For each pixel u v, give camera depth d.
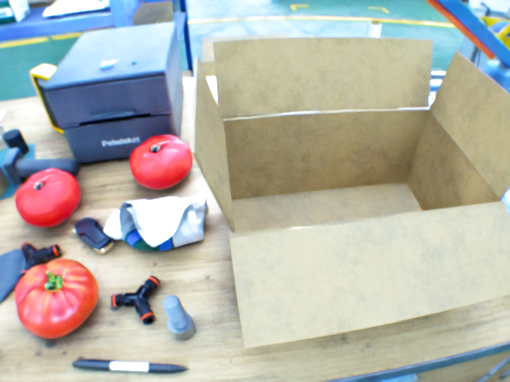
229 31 3.389
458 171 0.455
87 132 0.570
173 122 0.603
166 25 0.673
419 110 0.503
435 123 0.492
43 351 0.385
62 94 0.510
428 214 0.359
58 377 0.366
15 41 3.374
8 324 0.403
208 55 1.412
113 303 0.424
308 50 0.443
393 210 0.561
